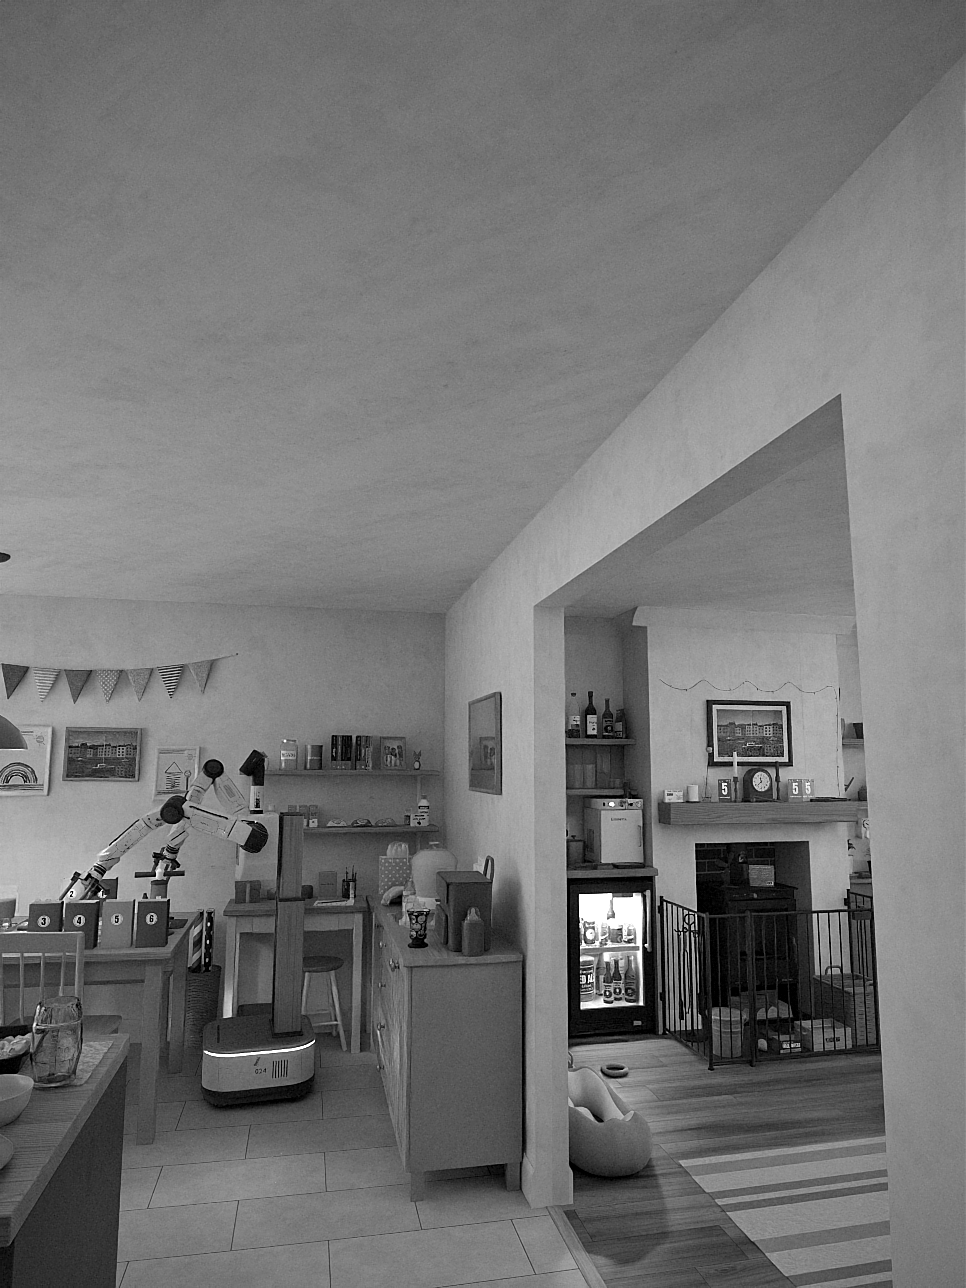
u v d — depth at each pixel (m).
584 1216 2.654
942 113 1.067
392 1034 3.227
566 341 1.767
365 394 2.028
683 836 4.694
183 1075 3.839
